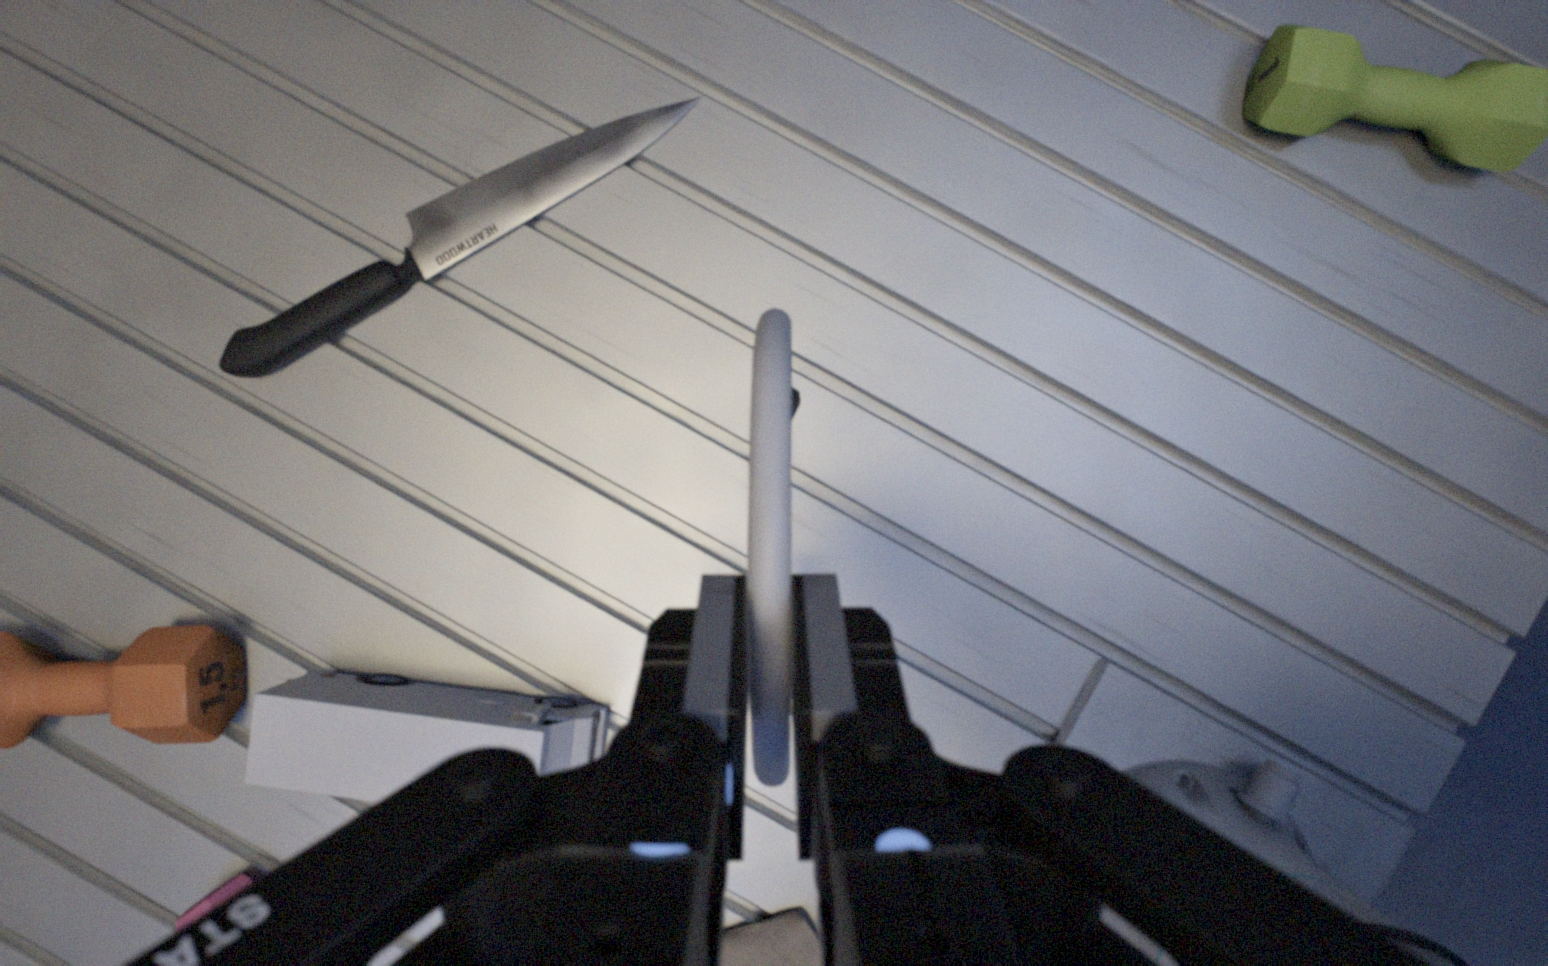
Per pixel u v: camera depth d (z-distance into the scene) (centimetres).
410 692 53.5
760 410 13.8
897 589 56.3
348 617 57.2
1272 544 55.8
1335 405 55.7
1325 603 55.7
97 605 57.6
